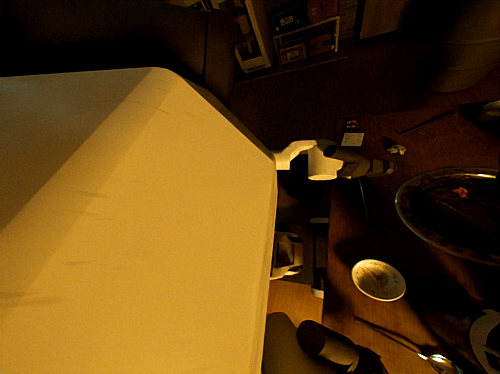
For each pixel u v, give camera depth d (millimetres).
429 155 613
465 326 270
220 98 129
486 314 264
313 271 986
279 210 1442
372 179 635
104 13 106
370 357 268
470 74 1324
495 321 246
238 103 2654
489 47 1149
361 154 372
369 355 271
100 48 113
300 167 1084
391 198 578
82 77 63
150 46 115
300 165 1092
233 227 56
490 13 1021
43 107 54
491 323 247
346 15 2389
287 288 1121
